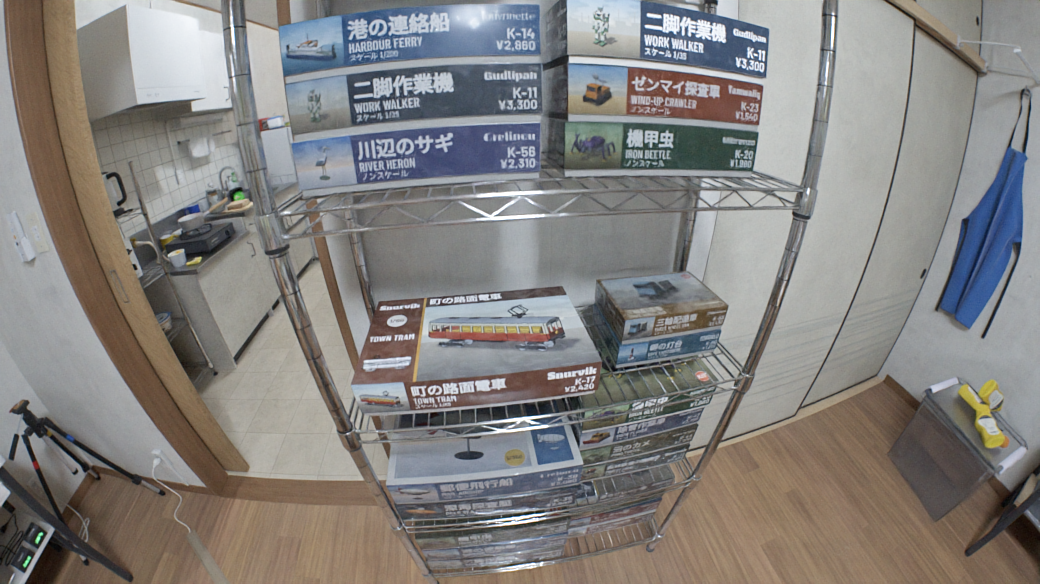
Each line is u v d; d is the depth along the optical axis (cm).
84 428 85.9
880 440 114.1
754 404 125.2
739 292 95.7
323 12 48.1
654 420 70.5
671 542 98.7
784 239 89.7
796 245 46.5
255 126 31.0
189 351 170.6
